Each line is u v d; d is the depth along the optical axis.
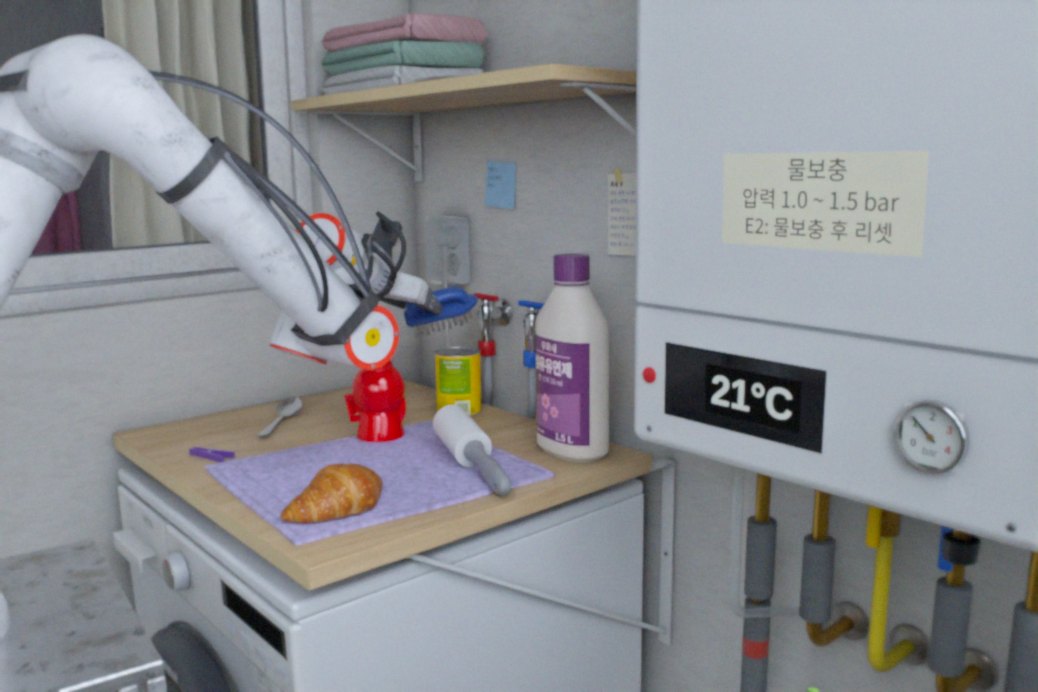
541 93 1.253
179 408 1.475
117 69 0.859
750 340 0.860
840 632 1.096
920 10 0.691
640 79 0.916
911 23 0.698
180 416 1.478
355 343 1.069
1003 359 0.683
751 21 0.807
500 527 1.144
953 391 0.717
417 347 1.775
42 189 0.933
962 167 0.685
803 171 0.790
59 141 0.902
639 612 1.342
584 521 1.230
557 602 1.201
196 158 0.910
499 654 1.160
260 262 0.986
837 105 0.756
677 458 1.311
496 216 1.544
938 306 0.716
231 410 1.527
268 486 1.149
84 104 0.850
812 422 0.820
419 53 1.357
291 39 1.548
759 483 1.085
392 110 1.581
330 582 0.940
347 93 1.382
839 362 0.791
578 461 1.231
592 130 1.344
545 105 1.412
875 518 0.946
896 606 1.076
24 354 1.307
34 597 0.909
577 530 1.224
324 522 1.030
